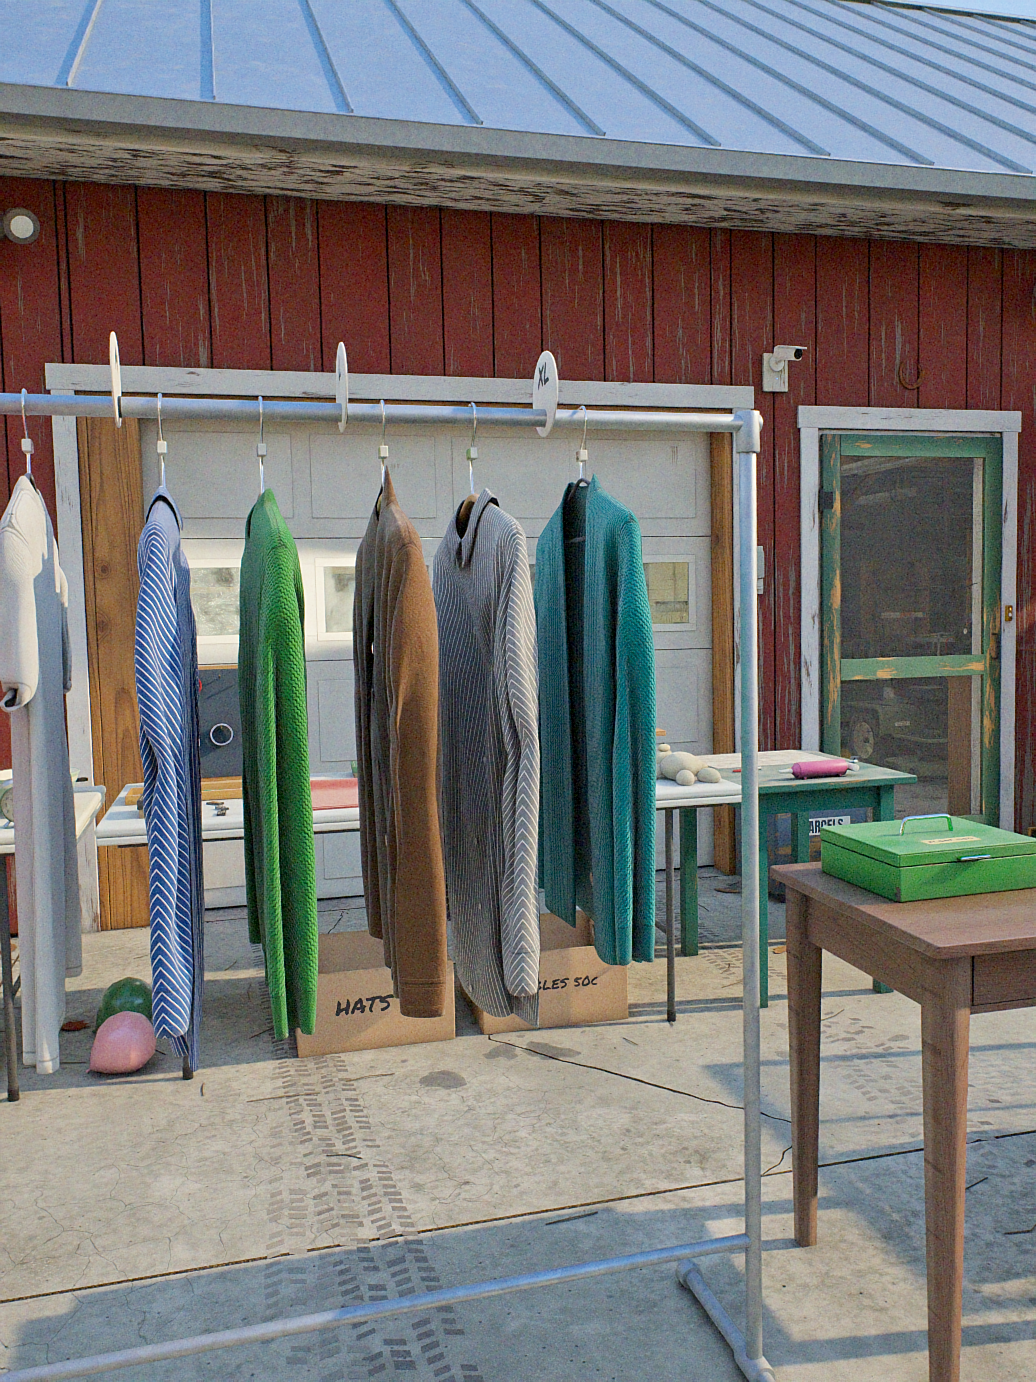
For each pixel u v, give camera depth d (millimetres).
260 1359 1917
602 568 1508
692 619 5267
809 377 5171
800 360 5154
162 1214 2383
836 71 6445
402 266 4663
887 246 5231
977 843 1981
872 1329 1962
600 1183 2471
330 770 4881
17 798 1332
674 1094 2908
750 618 1744
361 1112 2842
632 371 4950
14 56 4195
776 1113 2790
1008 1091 2889
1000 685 5520
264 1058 3197
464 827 1708
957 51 7921
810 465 5179
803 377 5163
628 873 1480
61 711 1620
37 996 1303
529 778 1413
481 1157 2598
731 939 4227
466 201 4619
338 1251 2232
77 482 4376
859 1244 2220
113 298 4387
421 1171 2539
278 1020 1368
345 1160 2597
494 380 4772
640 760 1480
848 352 5214
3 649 1266
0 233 4226
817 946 2168
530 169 4378
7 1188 2506
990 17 9892
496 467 4981
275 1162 2595
